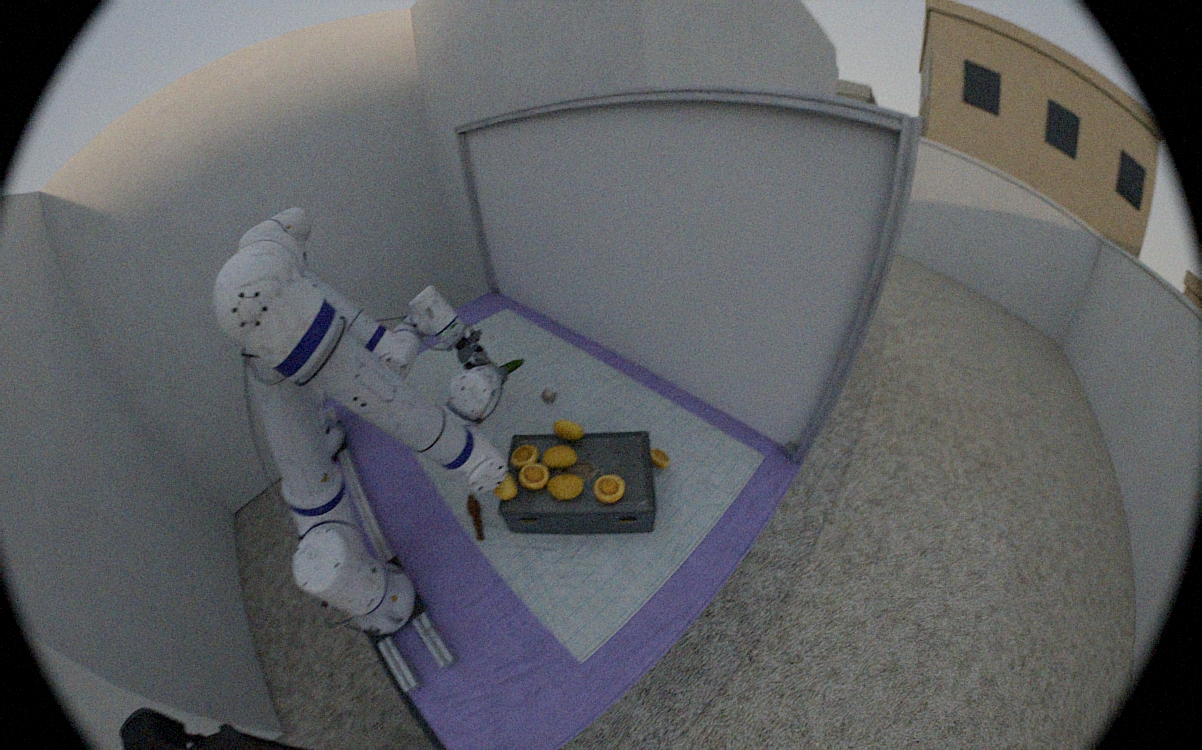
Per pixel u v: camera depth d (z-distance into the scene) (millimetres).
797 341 852
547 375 1425
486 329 1740
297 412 502
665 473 1036
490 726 520
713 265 935
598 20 741
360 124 1472
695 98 641
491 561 853
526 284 1766
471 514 947
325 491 606
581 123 961
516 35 956
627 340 1406
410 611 687
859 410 2136
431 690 576
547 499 852
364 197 1750
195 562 972
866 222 559
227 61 604
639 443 960
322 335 381
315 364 385
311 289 375
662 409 1238
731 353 1052
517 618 734
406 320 1034
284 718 762
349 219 1748
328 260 1765
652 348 1320
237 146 972
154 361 1000
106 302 598
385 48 1265
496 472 741
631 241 1113
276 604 1268
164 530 831
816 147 549
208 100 662
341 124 1386
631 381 1362
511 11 881
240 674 752
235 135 925
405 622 668
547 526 873
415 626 671
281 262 320
